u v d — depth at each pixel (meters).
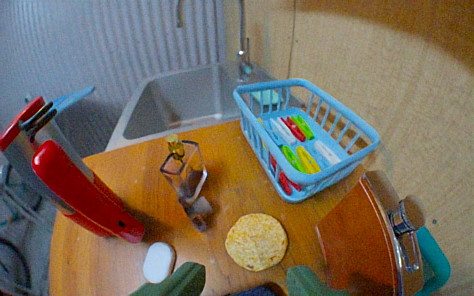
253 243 0.154
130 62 0.920
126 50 0.847
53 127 0.076
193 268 0.059
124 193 0.201
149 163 0.248
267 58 0.513
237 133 0.304
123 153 0.263
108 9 0.581
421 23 0.079
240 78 0.561
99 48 0.731
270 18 0.409
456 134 0.077
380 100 0.186
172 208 0.192
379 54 0.162
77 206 0.066
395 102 0.161
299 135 0.278
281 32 0.385
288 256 0.150
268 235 0.160
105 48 0.753
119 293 0.093
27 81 0.423
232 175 0.235
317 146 0.262
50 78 0.593
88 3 0.458
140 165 0.244
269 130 0.288
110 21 0.648
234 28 0.767
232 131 0.309
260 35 0.509
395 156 0.177
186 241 0.161
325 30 0.243
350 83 0.235
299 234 0.169
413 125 0.140
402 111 0.153
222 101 0.822
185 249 0.154
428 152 0.121
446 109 0.087
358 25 0.173
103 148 1.267
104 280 0.098
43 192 0.062
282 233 0.161
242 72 0.543
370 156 0.226
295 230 0.173
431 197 0.114
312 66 0.318
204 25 0.952
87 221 0.109
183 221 0.180
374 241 0.075
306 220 0.181
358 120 0.203
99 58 0.774
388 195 0.080
